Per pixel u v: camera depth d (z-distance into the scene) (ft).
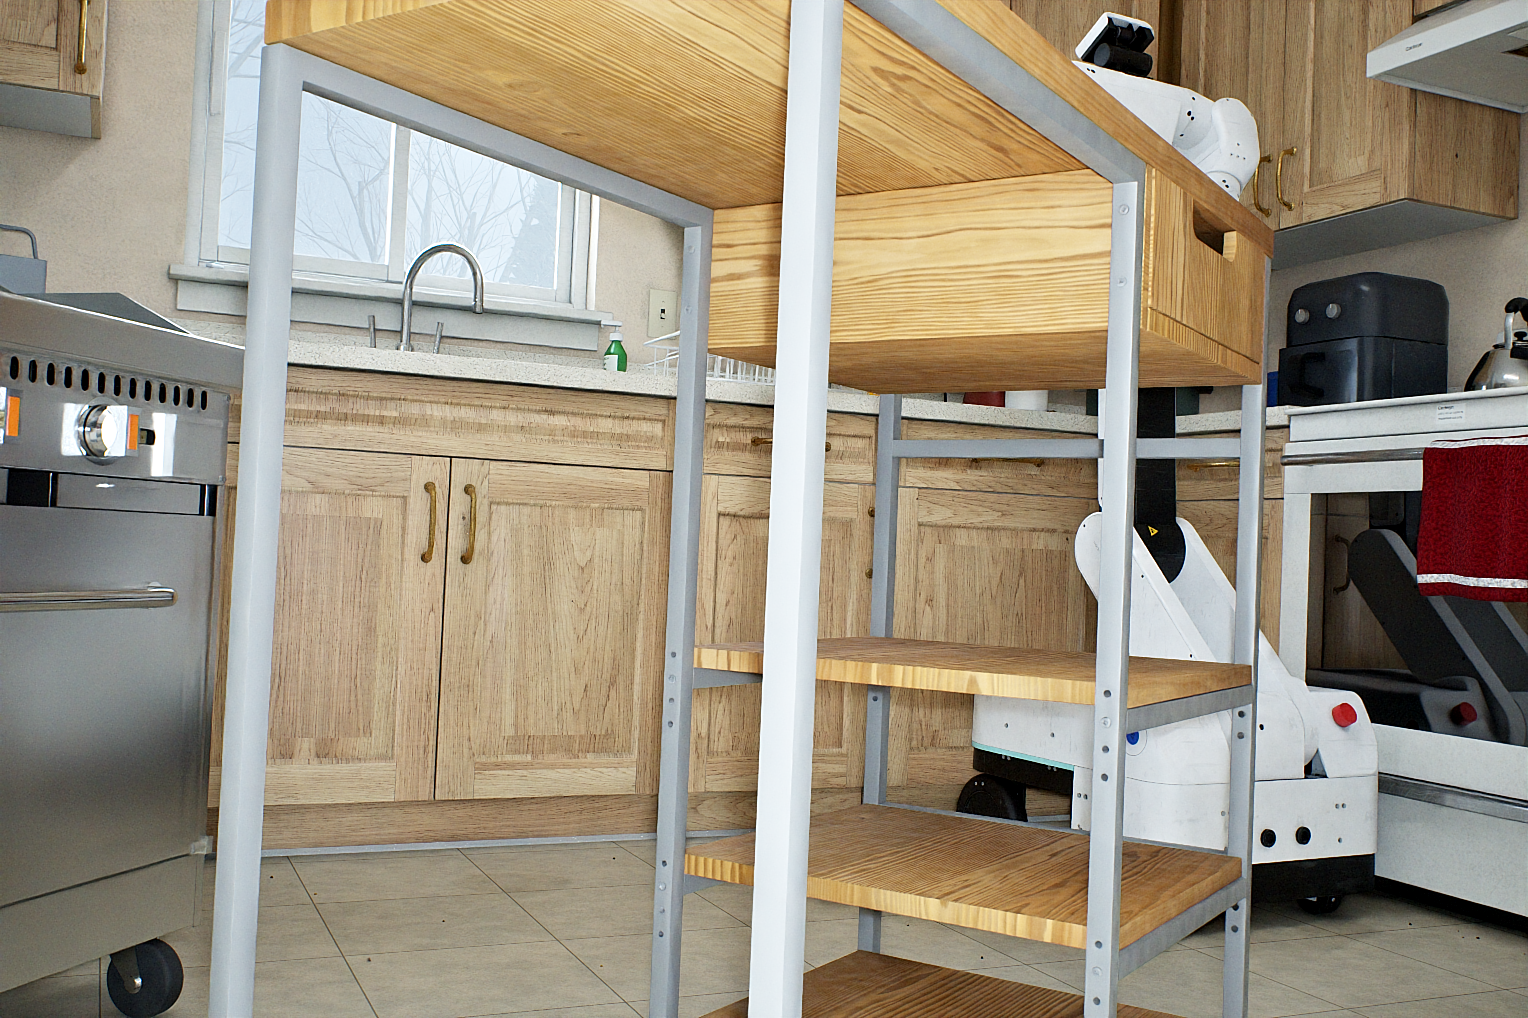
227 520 8.342
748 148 4.419
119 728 5.360
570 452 9.167
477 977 6.390
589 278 11.493
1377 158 10.273
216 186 10.420
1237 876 5.432
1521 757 7.796
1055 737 8.292
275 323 3.626
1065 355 4.990
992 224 4.630
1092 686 4.371
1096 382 5.683
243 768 3.569
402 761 8.712
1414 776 8.417
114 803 5.347
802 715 2.755
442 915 7.415
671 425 9.448
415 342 10.702
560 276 11.546
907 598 10.156
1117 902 4.267
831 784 9.893
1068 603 10.724
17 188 9.696
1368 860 8.207
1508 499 7.669
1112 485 4.297
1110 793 4.252
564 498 9.147
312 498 8.541
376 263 10.878
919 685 4.677
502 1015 5.893
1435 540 8.087
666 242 11.594
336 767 8.554
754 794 9.889
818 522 2.793
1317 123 10.793
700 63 3.666
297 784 8.463
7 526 4.827
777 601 2.763
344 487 8.594
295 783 8.458
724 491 9.597
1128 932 4.404
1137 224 4.311
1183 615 8.317
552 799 9.307
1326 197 10.657
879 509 6.398
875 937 6.326
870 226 4.867
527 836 9.237
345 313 10.523
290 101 3.652
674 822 5.076
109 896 5.375
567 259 11.571
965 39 3.302
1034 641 10.593
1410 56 9.488
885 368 5.534
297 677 8.474
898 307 4.795
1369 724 8.416
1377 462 8.782
